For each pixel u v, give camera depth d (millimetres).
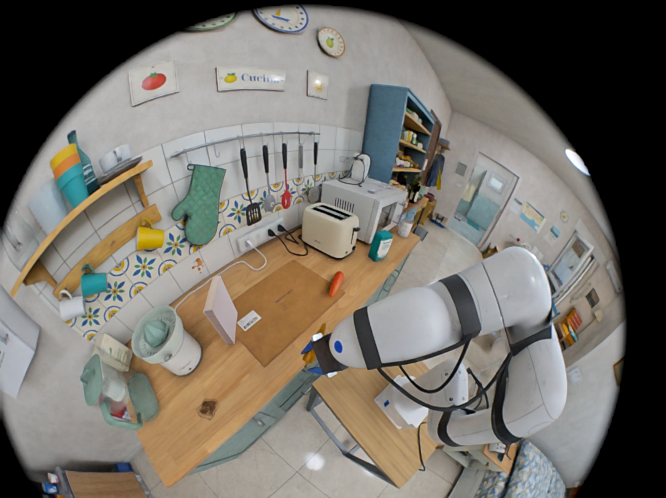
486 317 122
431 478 883
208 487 857
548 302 72
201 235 546
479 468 661
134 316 539
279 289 705
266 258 820
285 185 673
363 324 198
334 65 263
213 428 428
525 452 395
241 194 610
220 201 566
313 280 736
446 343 167
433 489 825
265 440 1102
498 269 105
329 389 522
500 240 2266
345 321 236
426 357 156
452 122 1314
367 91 471
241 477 937
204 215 504
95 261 297
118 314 469
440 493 790
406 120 656
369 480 939
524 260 79
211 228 559
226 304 526
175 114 205
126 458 767
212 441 407
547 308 74
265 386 507
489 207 3249
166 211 430
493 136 903
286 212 862
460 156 1794
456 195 2486
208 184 436
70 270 227
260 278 745
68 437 282
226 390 493
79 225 196
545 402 59
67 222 115
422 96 635
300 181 771
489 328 127
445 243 2705
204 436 412
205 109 253
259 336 591
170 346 376
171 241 515
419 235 2714
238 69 165
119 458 704
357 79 374
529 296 80
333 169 856
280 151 571
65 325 268
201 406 459
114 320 462
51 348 217
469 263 2430
